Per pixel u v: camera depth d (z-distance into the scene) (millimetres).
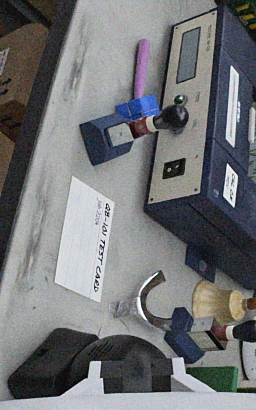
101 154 686
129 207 744
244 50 878
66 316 623
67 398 93
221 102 779
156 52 864
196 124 773
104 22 770
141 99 733
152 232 775
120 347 510
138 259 741
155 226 783
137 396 92
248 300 804
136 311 703
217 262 873
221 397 91
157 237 783
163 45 884
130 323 707
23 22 1753
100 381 241
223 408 87
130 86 793
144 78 794
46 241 618
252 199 804
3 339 550
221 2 1064
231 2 1093
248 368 904
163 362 253
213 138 745
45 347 572
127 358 497
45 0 1781
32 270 595
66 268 634
